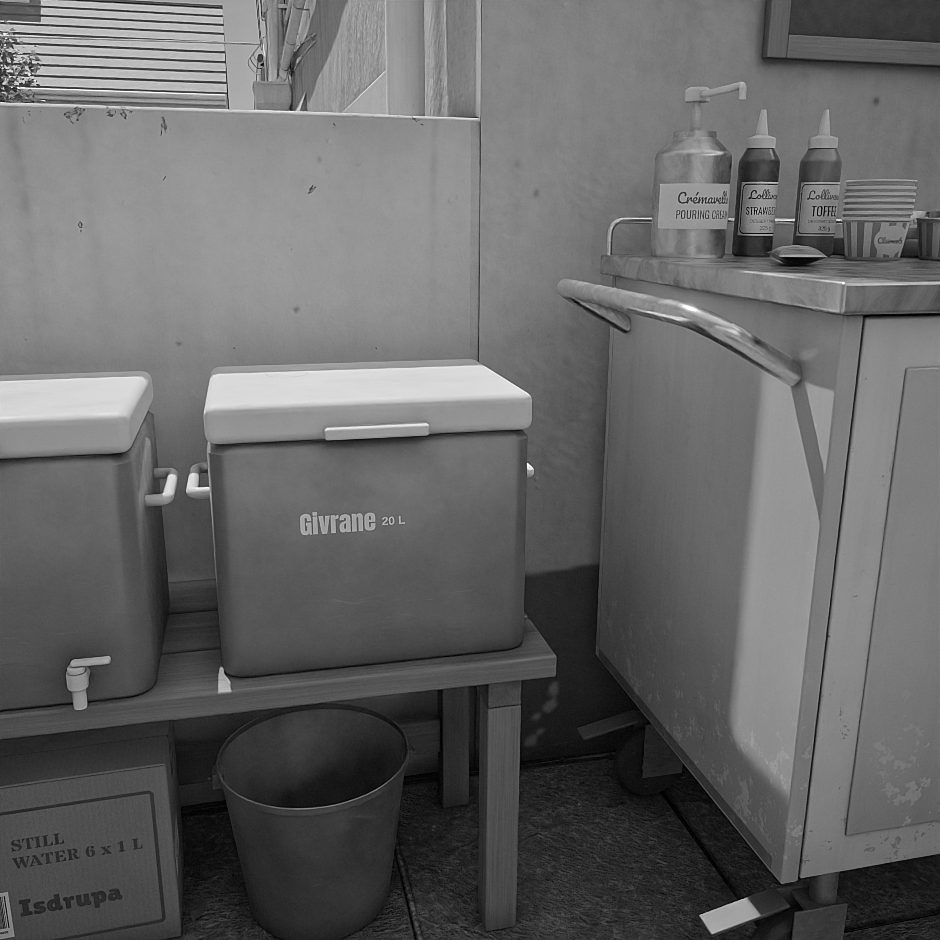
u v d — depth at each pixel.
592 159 1.441
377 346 1.440
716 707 1.165
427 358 1.464
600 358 1.530
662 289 1.246
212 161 1.316
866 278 0.897
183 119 1.293
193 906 1.329
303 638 1.111
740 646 1.097
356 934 1.279
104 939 1.241
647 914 1.319
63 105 1.258
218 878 1.385
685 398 1.199
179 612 1.297
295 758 1.416
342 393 1.091
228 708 1.085
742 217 1.357
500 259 1.448
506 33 1.363
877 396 0.903
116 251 1.316
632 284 1.342
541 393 1.522
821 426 0.916
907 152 1.564
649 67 1.425
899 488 0.933
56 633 1.022
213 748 1.435
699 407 1.163
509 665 1.159
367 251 1.398
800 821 1.021
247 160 1.326
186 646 1.191
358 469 1.073
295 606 1.098
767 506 1.021
